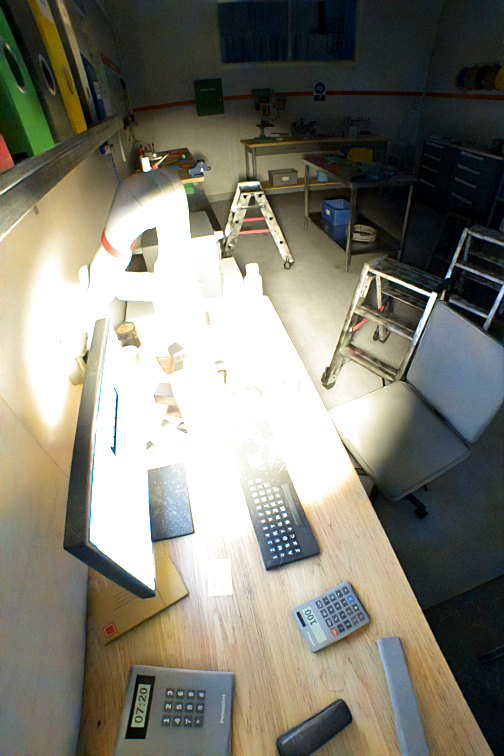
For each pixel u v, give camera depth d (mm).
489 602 870
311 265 3352
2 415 581
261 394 1116
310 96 4343
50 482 707
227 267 1896
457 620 848
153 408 1133
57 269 990
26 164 231
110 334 762
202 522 844
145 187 476
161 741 489
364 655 604
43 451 710
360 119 4698
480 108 3772
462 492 1577
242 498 888
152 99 3939
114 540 498
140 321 1510
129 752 473
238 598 706
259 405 1118
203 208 2269
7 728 406
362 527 808
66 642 577
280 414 1048
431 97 4474
